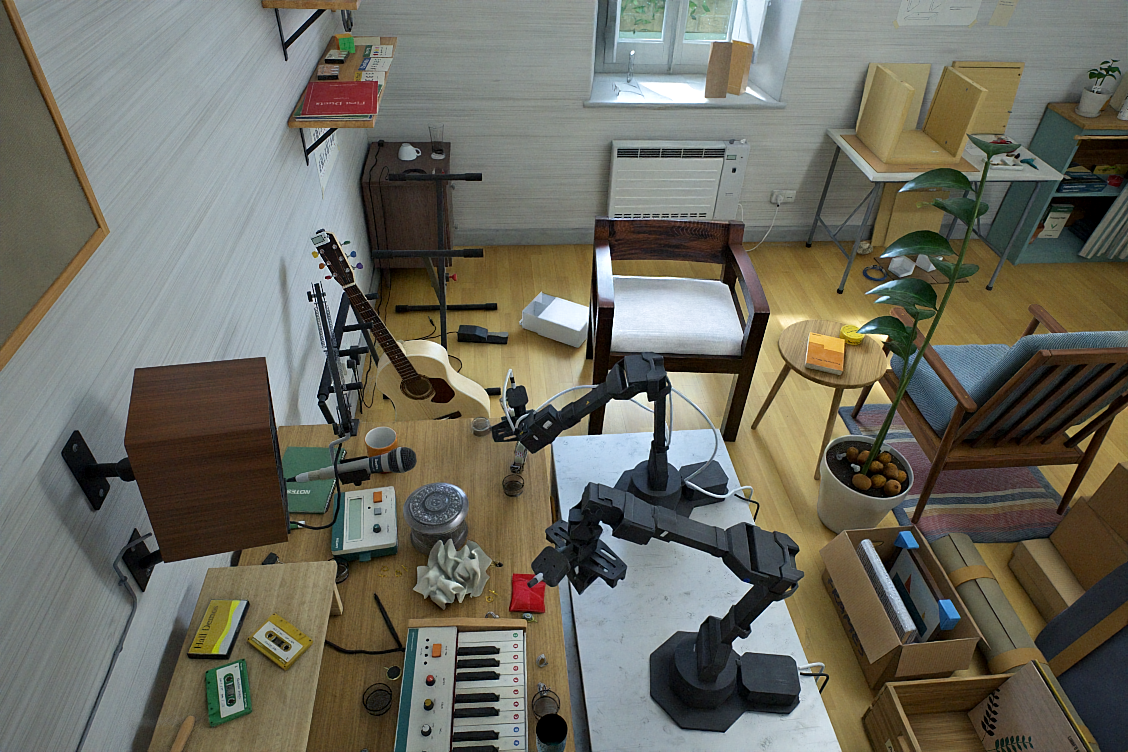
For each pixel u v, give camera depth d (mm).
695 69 4071
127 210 1224
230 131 1727
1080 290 4072
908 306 2258
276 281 2053
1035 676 1941
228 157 1707
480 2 3335
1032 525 2737
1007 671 2176
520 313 3657
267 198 1996
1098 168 4161
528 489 1813
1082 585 2375
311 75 2547
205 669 1255
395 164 3493
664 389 1534
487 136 3751
